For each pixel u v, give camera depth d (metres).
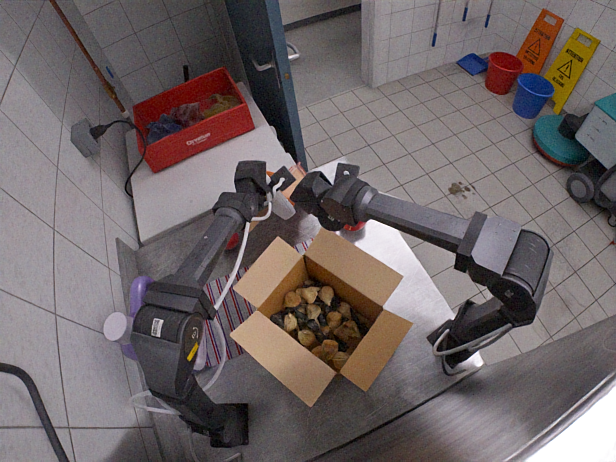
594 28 1.658
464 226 0.395
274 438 0.667
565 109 2.177
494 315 0.457
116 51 1.468
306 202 0.565
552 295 1.547
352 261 0.653
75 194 0.729
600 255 1.606
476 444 0.217
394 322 0.587
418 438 0.356
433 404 0.577
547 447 0.149
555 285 1.570
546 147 1.866
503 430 0.210
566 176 1.890
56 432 0.371
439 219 0.414
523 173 1.937
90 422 0.450
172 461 0.600
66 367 0.460
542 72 2.214
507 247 0.362
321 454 0.643
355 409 0.679
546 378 0.268
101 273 0.715
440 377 0.688
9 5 0.651
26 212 0.512
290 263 0.678
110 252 0.805
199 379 0.746
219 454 0.659
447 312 0.757
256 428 0.681
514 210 1.817
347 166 0.607
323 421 0.675
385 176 2.036
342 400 0.692
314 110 2.411
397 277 0.622
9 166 0.497
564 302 1.519
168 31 1.518
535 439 0.161
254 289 0.649
